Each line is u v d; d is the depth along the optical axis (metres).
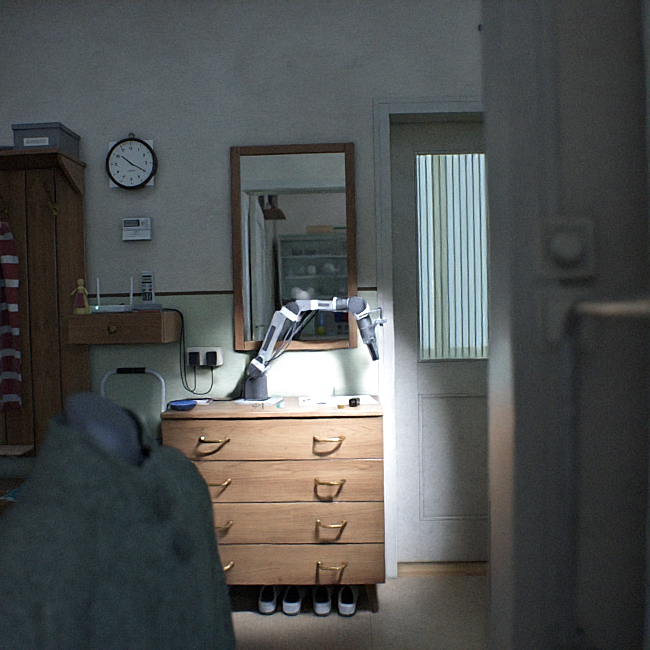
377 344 2.548
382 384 2.550
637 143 0.777
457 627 2.153
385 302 2.536
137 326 2.318
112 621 0.774
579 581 0.803
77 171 2.476
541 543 0.798
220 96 2.530
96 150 2.556
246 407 2.301
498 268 0.851
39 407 2.575
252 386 2.403
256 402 2.241
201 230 2.554
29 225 2.546
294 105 2.521
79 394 0.943
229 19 2.516
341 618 2.244
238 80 2.524
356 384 2.557
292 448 2.206
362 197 2.526
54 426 0.866
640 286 0.784
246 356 2.568
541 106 0.777
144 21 2.528
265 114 2.526
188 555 0.892
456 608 2.294
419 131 2.640
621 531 0.798
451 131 2.636
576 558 0.730
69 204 2.536
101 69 2.542
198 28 2.522
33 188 2.539
